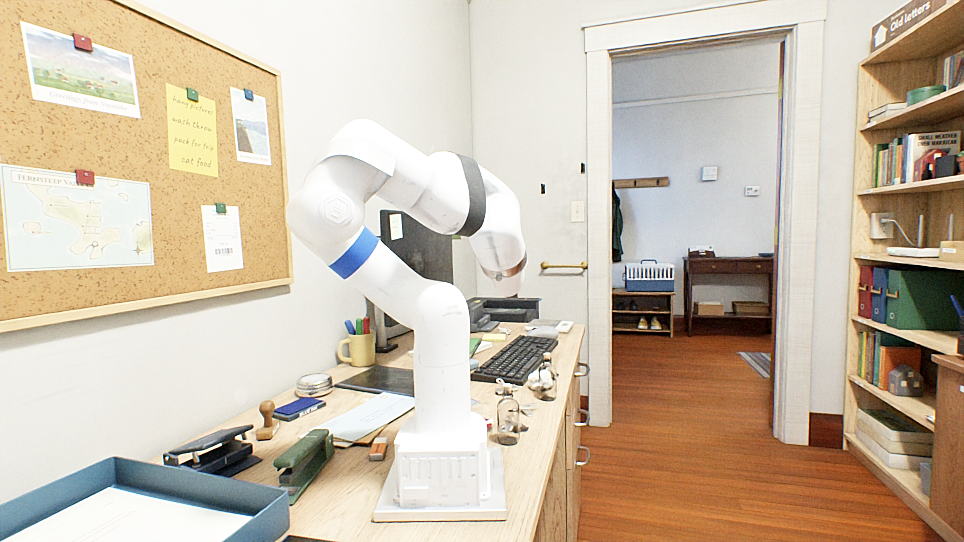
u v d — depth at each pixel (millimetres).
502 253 661
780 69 2351
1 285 592
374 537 557
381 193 581
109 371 733
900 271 1848
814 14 2131
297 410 938
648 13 2319
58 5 654
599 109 2438
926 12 1701
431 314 605
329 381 1067
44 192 636
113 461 681
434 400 617
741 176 4679
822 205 2208
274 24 1095
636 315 5084
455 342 616
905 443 1900
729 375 3424
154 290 791
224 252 932
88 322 704
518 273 708
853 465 2107
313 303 1237
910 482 1803
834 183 2186
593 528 1713
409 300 644
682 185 4844
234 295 977
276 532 554
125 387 757
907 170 1845
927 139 1796
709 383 3261
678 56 4744
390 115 1673
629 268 5007
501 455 721
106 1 716
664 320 4999
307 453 684
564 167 2537
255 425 902
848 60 2127
